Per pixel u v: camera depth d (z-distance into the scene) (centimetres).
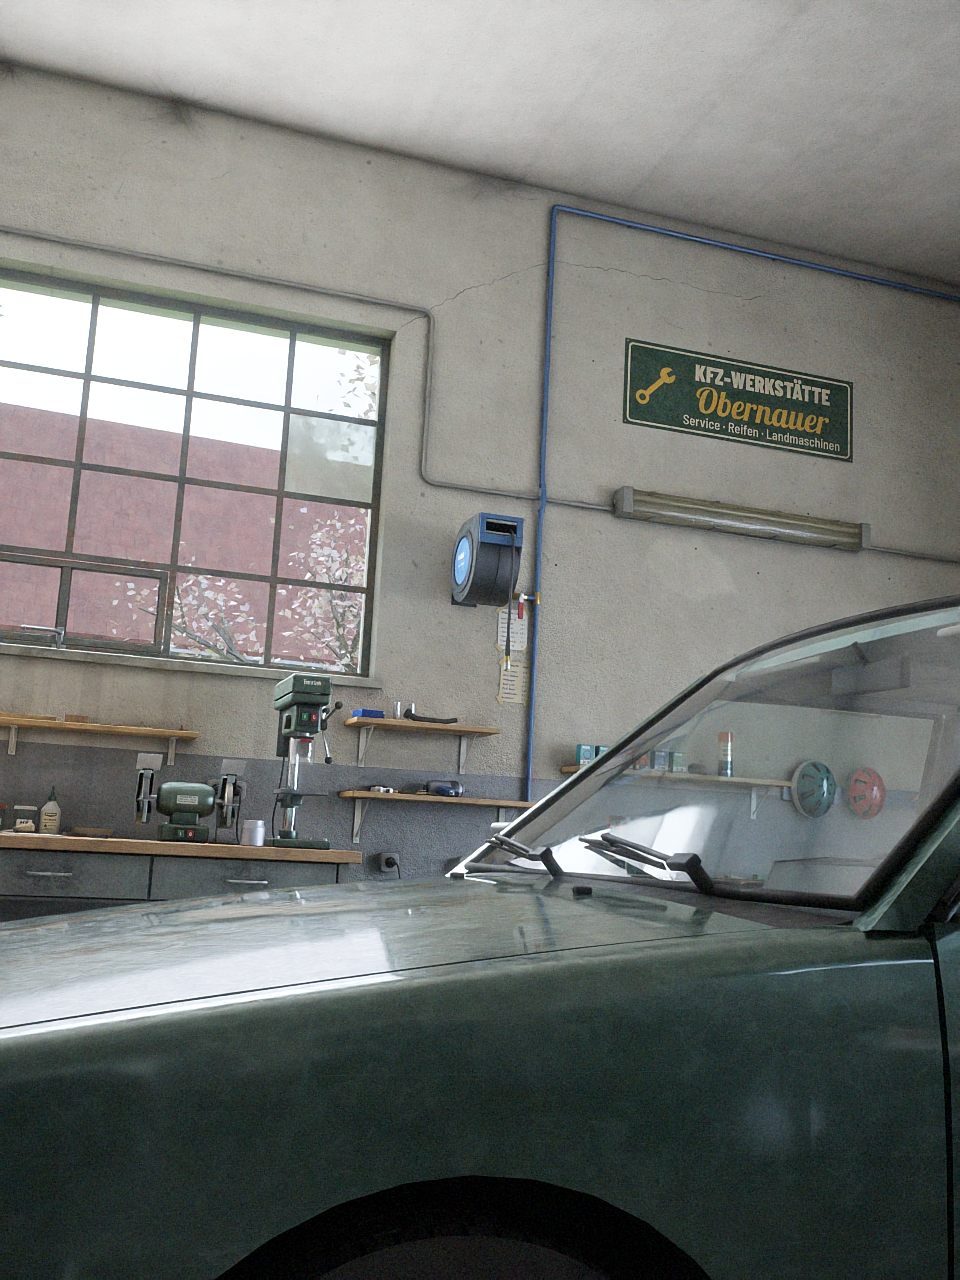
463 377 525.3
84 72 483.4
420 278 525.2
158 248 489.4
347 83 481.7
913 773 572.8
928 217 558.4
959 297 617.6
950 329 616.4
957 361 615.1
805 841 549.0
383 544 503.2
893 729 572.8
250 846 409.6
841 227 571.1
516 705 512.8
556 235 549.7
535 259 544.5
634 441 548.2
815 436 580.3
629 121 497.2
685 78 467.9
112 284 487.6
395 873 486.6
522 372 534.8
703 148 513.3
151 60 473.7
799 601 565.2
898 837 565.6
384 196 524.5
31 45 468.1
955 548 599.1
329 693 432.3
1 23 456.2
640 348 555.5
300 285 504.2
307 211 512.2
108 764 456.7
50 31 459.3
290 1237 119.0
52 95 483.9
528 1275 113.8
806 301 589.7
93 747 455.8
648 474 548.2
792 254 590.8
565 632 524.9
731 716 545.5
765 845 542.2
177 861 405.0
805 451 577.3
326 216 514.6
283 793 428.7
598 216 555.0
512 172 538.8
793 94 474.1
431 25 445.0
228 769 470.6
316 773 481.5
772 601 560.4
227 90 490.4
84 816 451.4
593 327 549.3
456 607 510.0
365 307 514.9
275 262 504.4
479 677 509.4
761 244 585.6
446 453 518.0
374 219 521.8
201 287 492.8
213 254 496.3
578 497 535.4
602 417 544.7
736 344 573.2
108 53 470.7
